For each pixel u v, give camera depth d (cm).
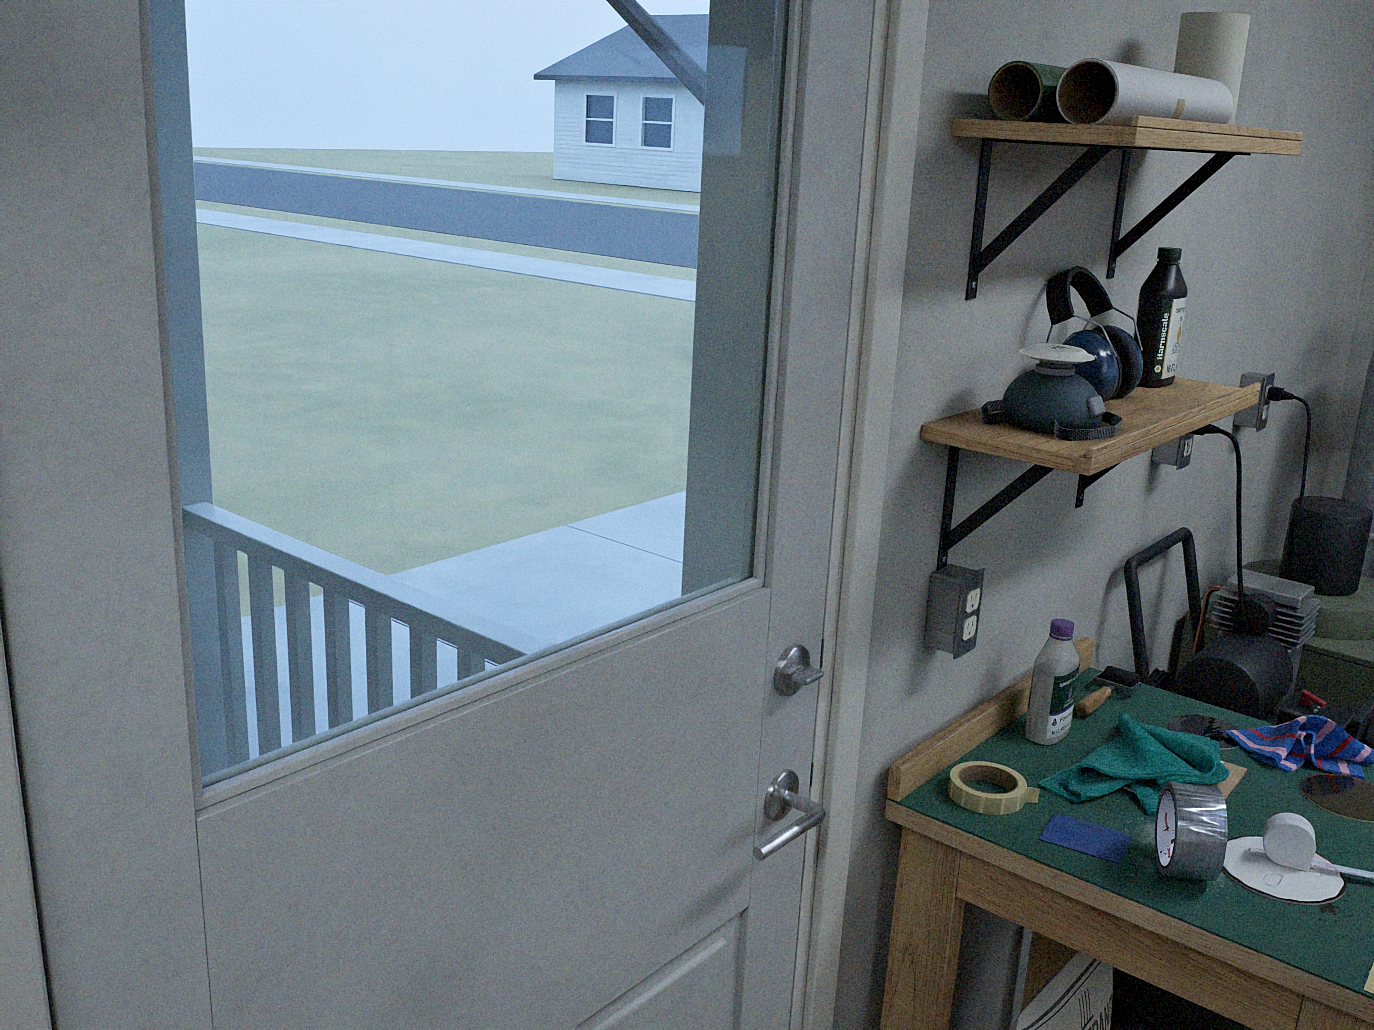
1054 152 168.8
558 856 120.9
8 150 69.7
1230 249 233.3
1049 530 195.8
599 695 120.3
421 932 108.8
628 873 130.3
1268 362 268.5
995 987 223.1
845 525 148.2
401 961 107.6
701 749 135.5
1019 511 185.5
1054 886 155.0
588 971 128.7
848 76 129.1
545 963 122.9
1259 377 253.0
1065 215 175.6
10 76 69.0
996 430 155.3
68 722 79.9
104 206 74.5
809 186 128.1
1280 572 256.7
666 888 136.2
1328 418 321.7
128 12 73.1
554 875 121.0
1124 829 163.6
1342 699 238.6
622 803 126.8
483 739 109.4
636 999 138.2
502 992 118.9
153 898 87.4
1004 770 172.4
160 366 79.5
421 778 104.8
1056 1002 177.4
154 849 86.7
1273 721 224.6
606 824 125.6
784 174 126.3
